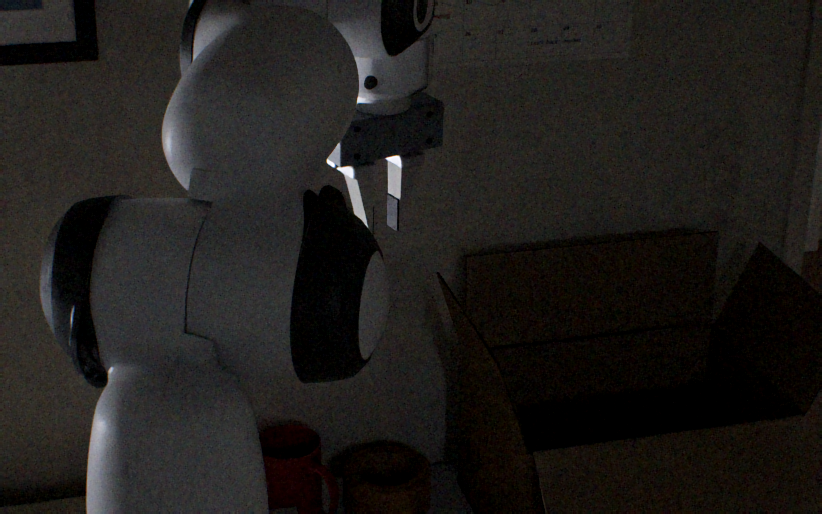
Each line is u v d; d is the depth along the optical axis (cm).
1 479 193.0
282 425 195.8
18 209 179.4
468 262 190.1
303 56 101.7
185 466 89.7
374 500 191.8
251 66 98.3
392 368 200.9
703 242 198.1
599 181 197.5
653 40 191.3
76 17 170.1
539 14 185.1
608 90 192.5
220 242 94.3
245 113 96.2
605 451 174.3
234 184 97.1
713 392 204.3
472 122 189.6
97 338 95.1
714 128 198.6
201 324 94.0
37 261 182.6
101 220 96.5
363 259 94.7
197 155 97.2
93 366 98.2
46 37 170.6
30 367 187.9
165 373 91.7
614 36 188.8
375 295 95.2
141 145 180.1
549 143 193.4
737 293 199.7
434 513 196.1
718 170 201.3
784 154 202.8
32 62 170.9
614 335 199.4
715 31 193.0
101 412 91.5
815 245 448.5
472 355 185.1
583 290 195.7
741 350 195.7
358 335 94.5
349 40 127.1
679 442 176.6
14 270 182.3
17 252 181.5
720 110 197.7
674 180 200.2
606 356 200.2
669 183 200.2
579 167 195.9
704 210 203.2
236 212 95.9
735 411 198.7
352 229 95.6
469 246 196.5
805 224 206.7
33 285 183.7
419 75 138.7
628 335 199.9
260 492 94.4
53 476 194.7
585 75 190.9
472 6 182.6
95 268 95.3
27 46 170.0
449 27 182.9
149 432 89.4
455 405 205.7
